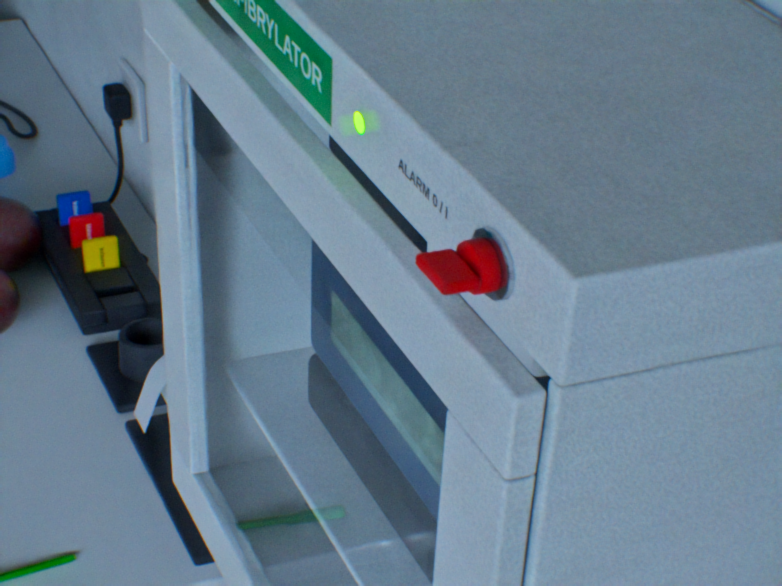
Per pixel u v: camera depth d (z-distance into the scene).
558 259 0.515
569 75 0.634
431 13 0.684
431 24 0.674
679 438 0.571
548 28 0.674
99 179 1.991
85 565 1.396
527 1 0.699
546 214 0.539
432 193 0.594
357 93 0.642
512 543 0.578
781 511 0.620
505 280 0.544
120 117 1.835
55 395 1.606
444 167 0.578
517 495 0.562
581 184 0.558
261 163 0.735
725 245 0.525
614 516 0.586
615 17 0.686
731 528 0.616
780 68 0.645
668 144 0.586
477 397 0.561
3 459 1.518
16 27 2.380
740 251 0.523
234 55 0.758
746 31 0.676
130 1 1.766
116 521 1.446
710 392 0.561
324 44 0.664
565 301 0.513
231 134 0.770
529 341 0.545
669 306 0.527
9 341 1.685
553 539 0.582
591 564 0.599
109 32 1.897
